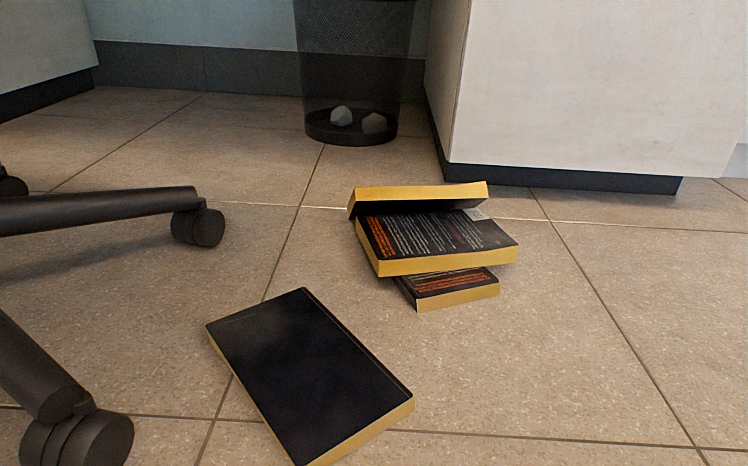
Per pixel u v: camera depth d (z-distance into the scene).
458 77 0.675
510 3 0.605
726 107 0.666
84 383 0.390
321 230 0.642
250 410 0.375
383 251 0.522
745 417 0.395
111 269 0.536
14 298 0.482
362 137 0.948
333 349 0.409
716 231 0.706
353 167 0.858
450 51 0.766
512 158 0.716
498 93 0.666
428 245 0.540
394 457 0.345
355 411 0.354
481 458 0.348
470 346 0.454
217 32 1.237
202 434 0.354
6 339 0.307
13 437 0.343
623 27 0.616
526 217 0.711
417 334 0.465
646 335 0.483
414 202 0.596
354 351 0.408
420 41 1.233
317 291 0.519
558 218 0.714
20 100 1.017
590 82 0.654
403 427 0.369
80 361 0.411
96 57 1.259
